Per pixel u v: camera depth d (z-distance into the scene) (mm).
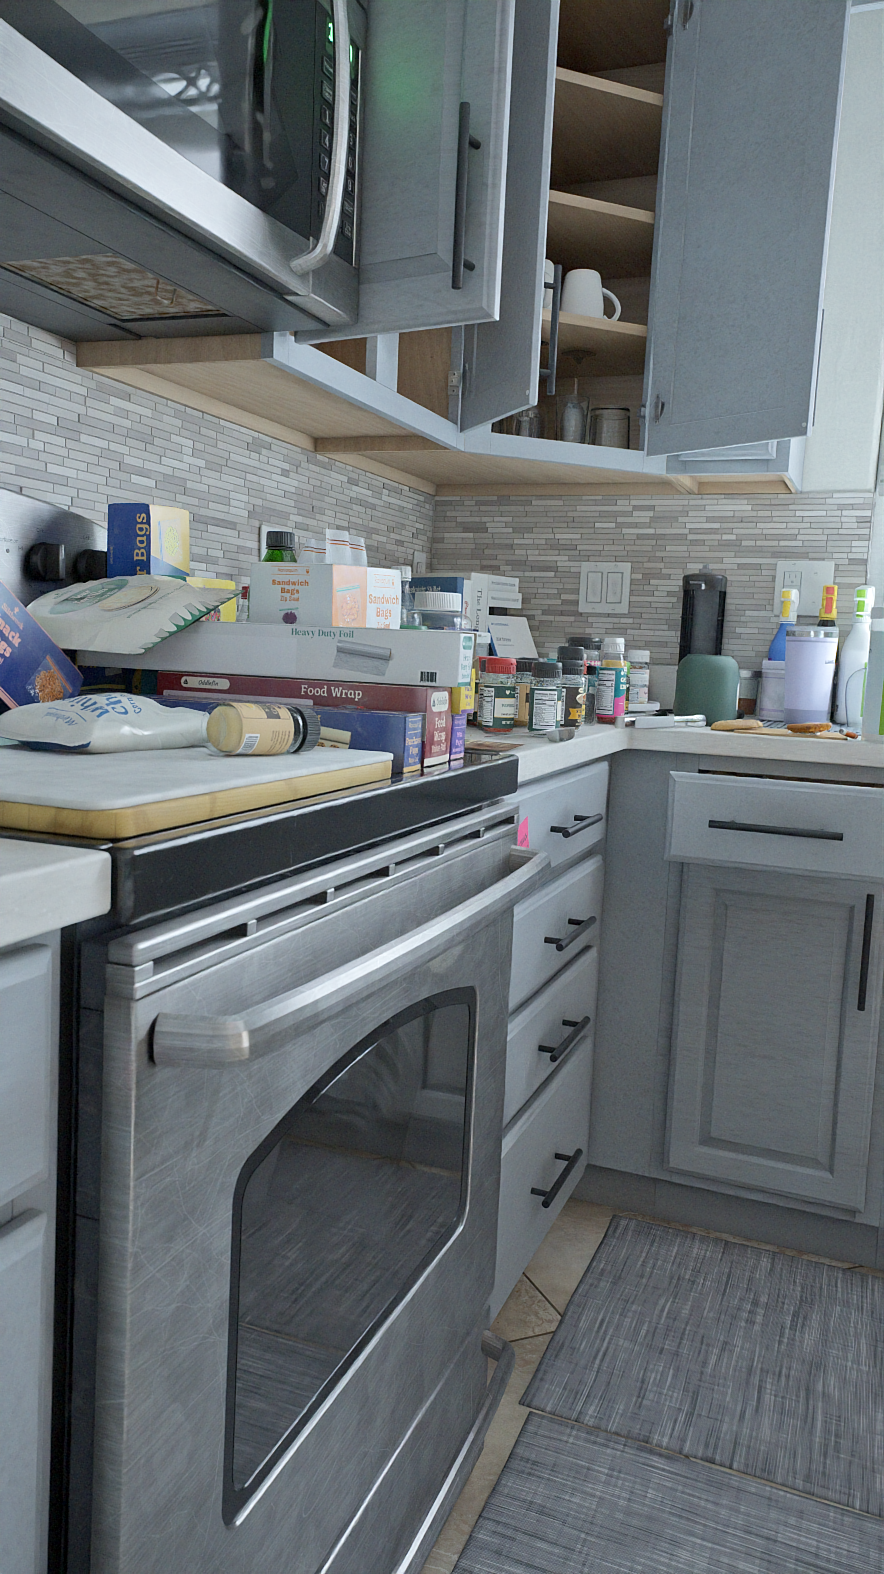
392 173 1377
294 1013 759
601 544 2625
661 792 2017
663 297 2181
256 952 823
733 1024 1987
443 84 1333
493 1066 1372
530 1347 1755
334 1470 1032
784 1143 1974
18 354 1466
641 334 2233
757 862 1761
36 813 725
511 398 1847
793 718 2126
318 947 914
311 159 1281
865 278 2386
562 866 1790
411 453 2306
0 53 856
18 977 642
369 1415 1098
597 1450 1539
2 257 1213
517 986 1541
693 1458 1539
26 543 1391
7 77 863
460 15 1323
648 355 2227
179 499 1805
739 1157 2005
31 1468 690
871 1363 1759
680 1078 2029
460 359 2042
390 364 1778
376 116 1384
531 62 1793
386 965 879
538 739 1634
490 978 1334
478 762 1267
